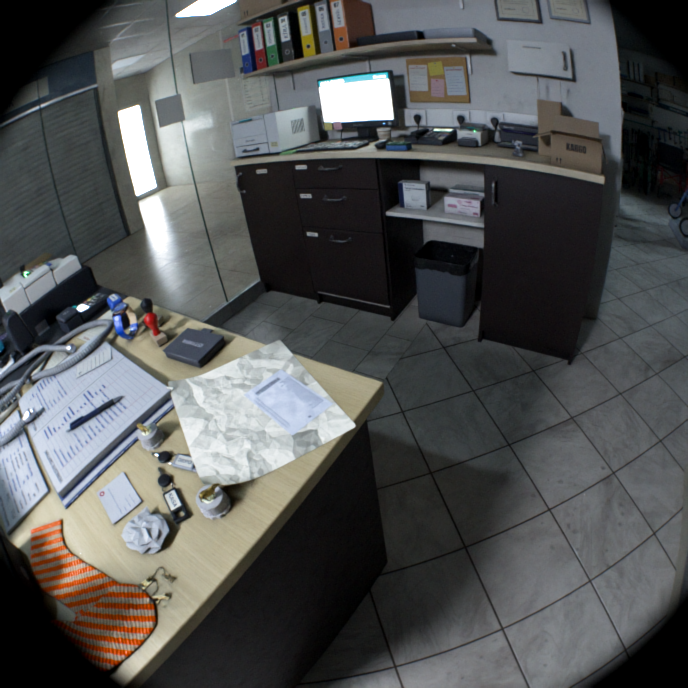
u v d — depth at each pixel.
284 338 2.043
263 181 1.932
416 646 0.781
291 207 1.942
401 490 1.241
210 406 0.588
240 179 2.007
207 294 2.590
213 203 4.907
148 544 0.370
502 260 1.512
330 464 0.508
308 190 1.822
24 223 3.037
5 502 0.393
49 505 0.414
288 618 0.552
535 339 1.628
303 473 0.473
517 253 1.456
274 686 0.574
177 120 1.558
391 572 0.997
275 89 2.049
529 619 0.777
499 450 1.313
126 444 0.522
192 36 4.227
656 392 1.363
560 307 1.474
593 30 0.987
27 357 0.756
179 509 0.426
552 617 0.759
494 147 1.465
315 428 0.533
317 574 0.610
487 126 1.557
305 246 2.053
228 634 0.402
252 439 0.525
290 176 1.825
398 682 0.688
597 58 1.076
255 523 0.414
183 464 0.486
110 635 0.255
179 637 0.289
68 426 0.541
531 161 1.207
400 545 1.070
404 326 2.009
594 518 0.994
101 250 4.194
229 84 4.993
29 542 0.347
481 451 1.324
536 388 1.533
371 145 1.657
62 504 0.420
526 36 1.199
